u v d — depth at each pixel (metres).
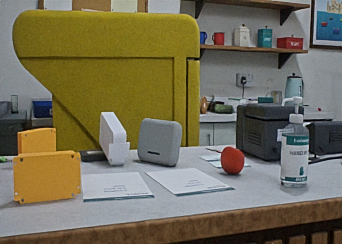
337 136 1.321
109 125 1.084
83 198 0.793
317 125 1.288
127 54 1.429
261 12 3.304
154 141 1.110
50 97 2.750
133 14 1.427
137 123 1.476
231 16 3.206
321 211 0.818
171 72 1.486
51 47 1.370
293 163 0.901
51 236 0.622
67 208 0.738
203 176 0.984
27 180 0.758
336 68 3.647
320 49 3.561
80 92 1.421
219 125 2.696
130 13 1.429
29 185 0.760
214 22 3.155
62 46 1.378
